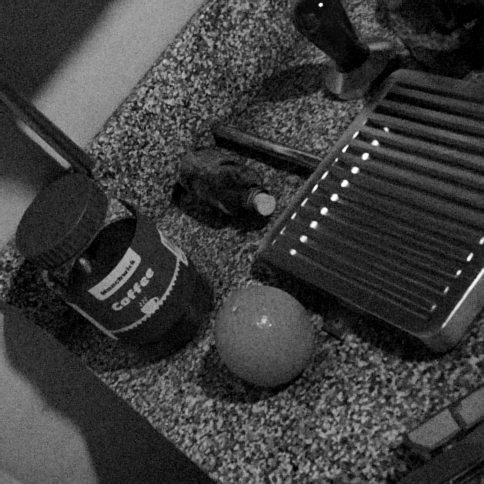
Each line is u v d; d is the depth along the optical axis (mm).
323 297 644
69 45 759
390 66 739
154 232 677
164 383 691
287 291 669
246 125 820
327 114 759
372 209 658
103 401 855
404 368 568
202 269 742
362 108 698
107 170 782
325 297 643
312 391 602
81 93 774
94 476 870
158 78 785
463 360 546
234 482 597
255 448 603
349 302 595
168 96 794
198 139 819
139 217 669
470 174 593
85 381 841
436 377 551
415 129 649
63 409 836
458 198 591
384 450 544
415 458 528
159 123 796
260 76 835
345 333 610
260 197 704
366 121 688
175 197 823
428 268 574
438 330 540
